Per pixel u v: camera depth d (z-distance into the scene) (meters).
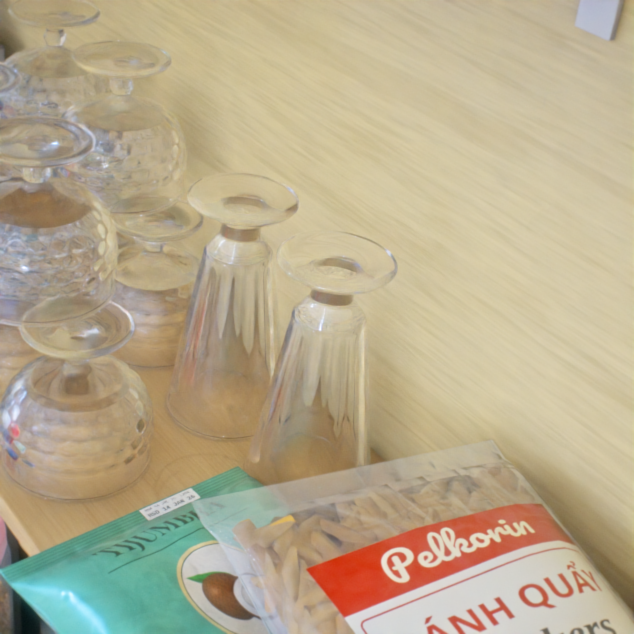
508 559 0.554
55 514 0.697
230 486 0.688
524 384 0.651
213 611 0.583
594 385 0.609
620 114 0.553
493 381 0.671
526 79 0.595
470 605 0.530
